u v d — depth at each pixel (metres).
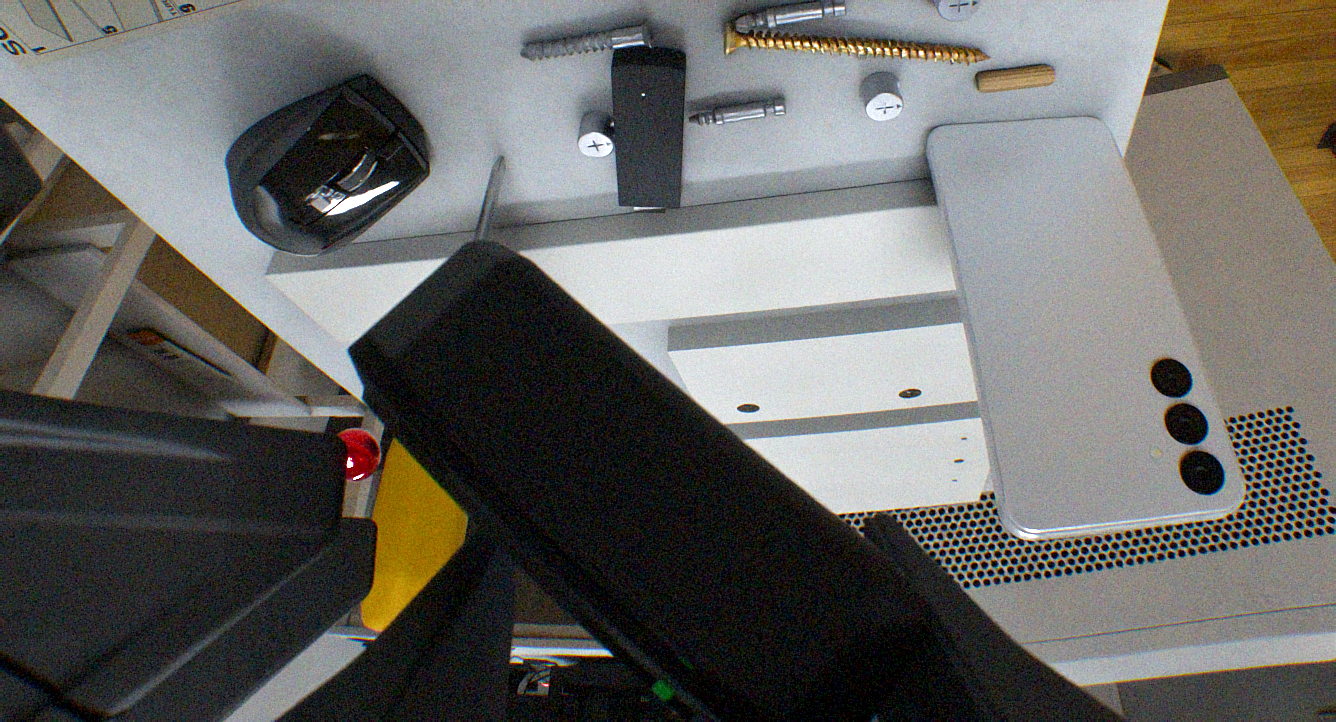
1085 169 0.288
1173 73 1.190
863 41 0.272
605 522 0.063
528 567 0.066
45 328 1.321
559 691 1.856
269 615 0.103
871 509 0.685
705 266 0.364
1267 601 0.718
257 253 0.391
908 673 0.067
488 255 0.078
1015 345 0.245
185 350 1.491
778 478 0.067
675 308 0.394
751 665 0.057
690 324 0.440
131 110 0.304
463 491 0.068
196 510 0.069
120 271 1.083
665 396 0.070
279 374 1.989
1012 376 0.238
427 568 0.210
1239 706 1.990
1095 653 0.746
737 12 0.269
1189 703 2.025
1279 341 0.879
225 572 0.067
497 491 0.066
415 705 0.053
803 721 0.055
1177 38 1.257
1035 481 0.216
